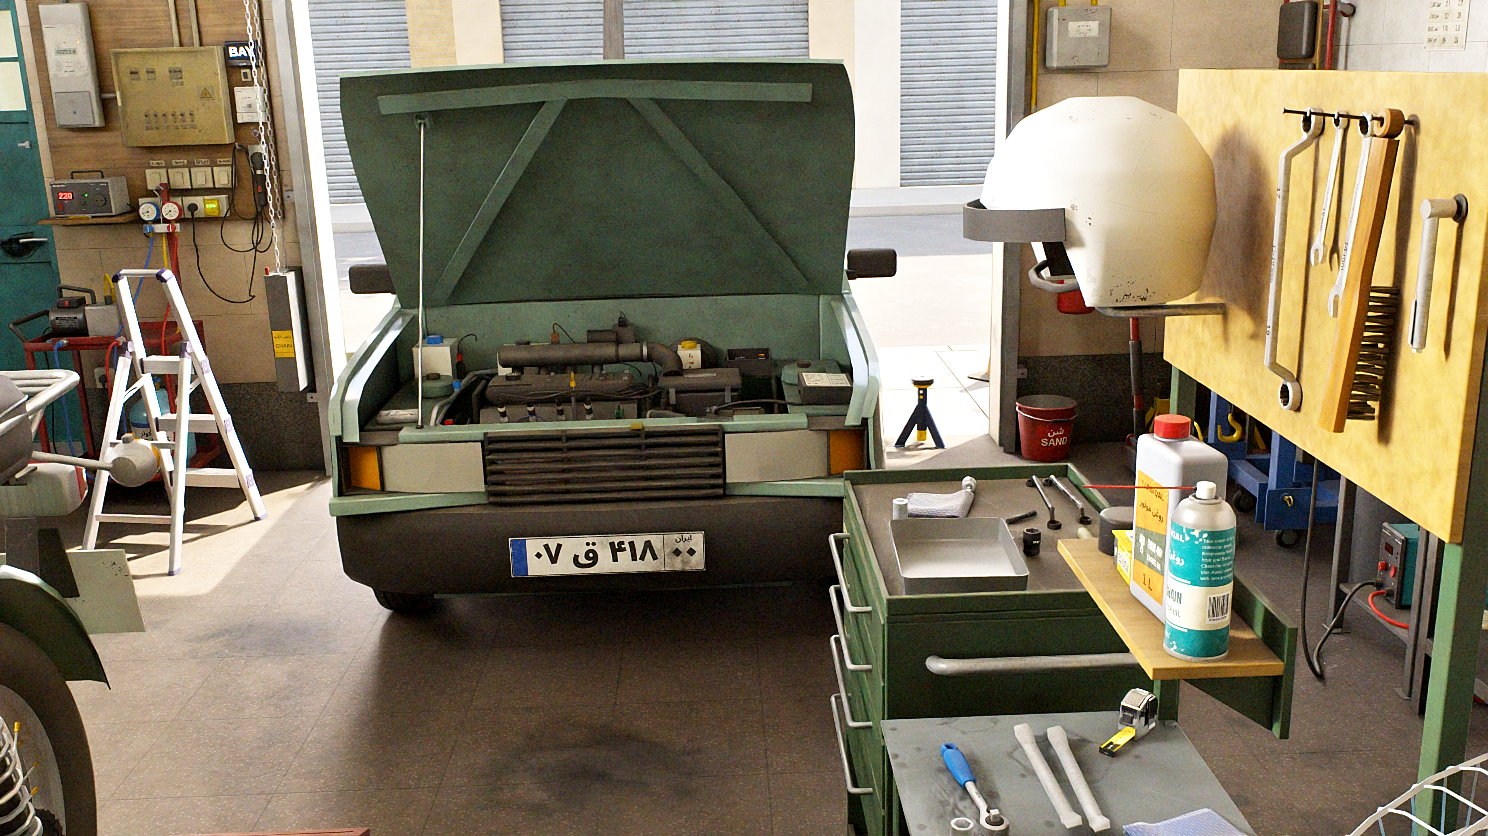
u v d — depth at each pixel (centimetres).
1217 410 495.0
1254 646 143.3
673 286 443.5
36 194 569.2
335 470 355.1
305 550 487.1
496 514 356.8
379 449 356.7
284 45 529.9
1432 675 110.2
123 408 525.2
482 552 358.0
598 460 357.7
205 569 471.2
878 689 203.6
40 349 522.1
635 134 389.3
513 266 432.4
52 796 168.3
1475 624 106.9
